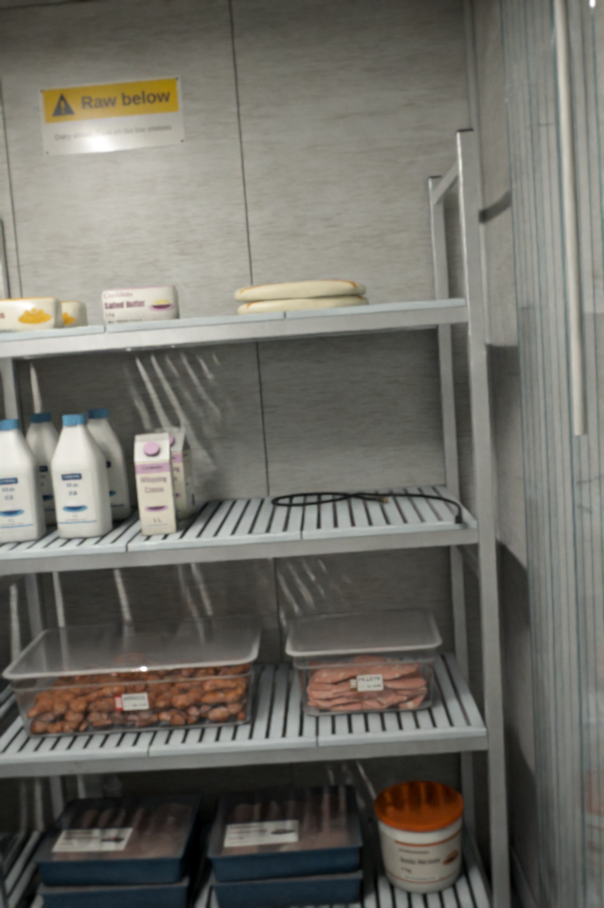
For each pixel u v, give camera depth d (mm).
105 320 1700
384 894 1863
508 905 1739
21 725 1876
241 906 1844
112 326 1616
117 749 1726
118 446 1919
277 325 1612
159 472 1723
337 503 1942
